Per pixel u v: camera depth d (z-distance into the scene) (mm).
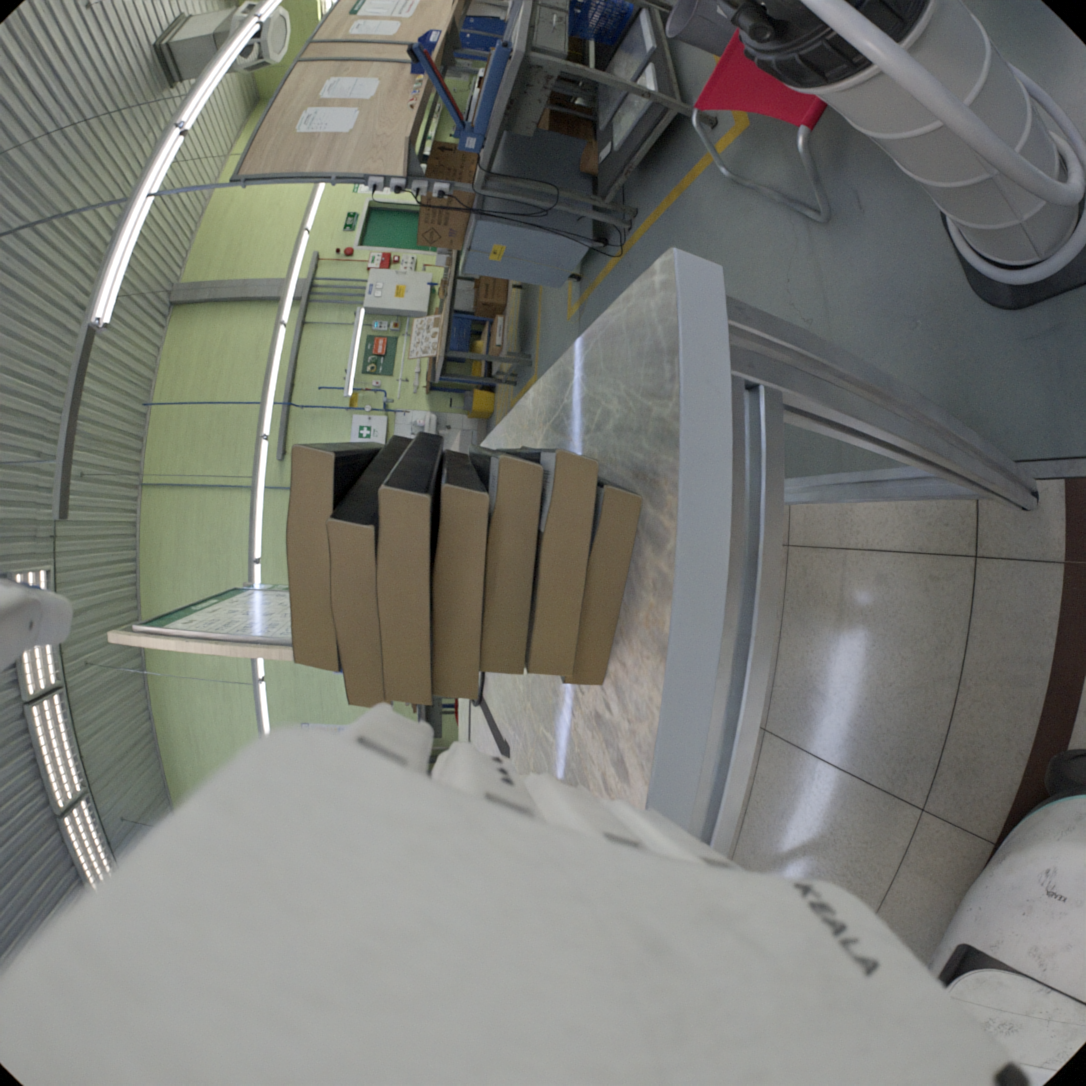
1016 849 199
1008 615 456
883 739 674
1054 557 378
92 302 1117
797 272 910
